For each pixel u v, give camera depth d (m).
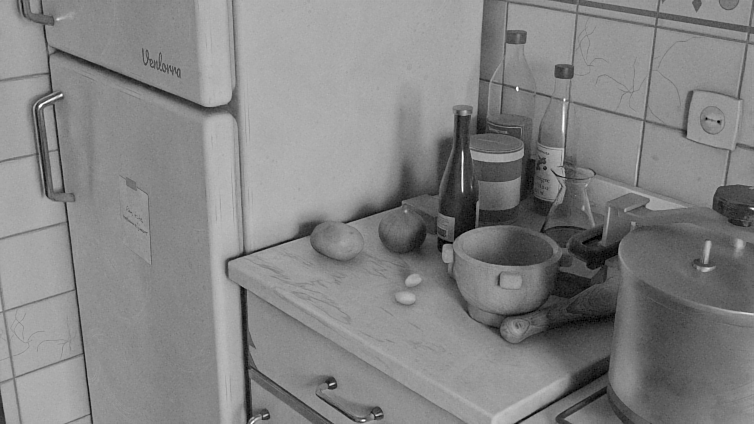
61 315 1.903
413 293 1.293
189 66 1.321
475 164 1.487
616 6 1.477
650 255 0.936
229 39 1.315
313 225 1.516
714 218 0.943
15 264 1.805
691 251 0.932
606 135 1.550
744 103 1.354
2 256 1.782
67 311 1.910
